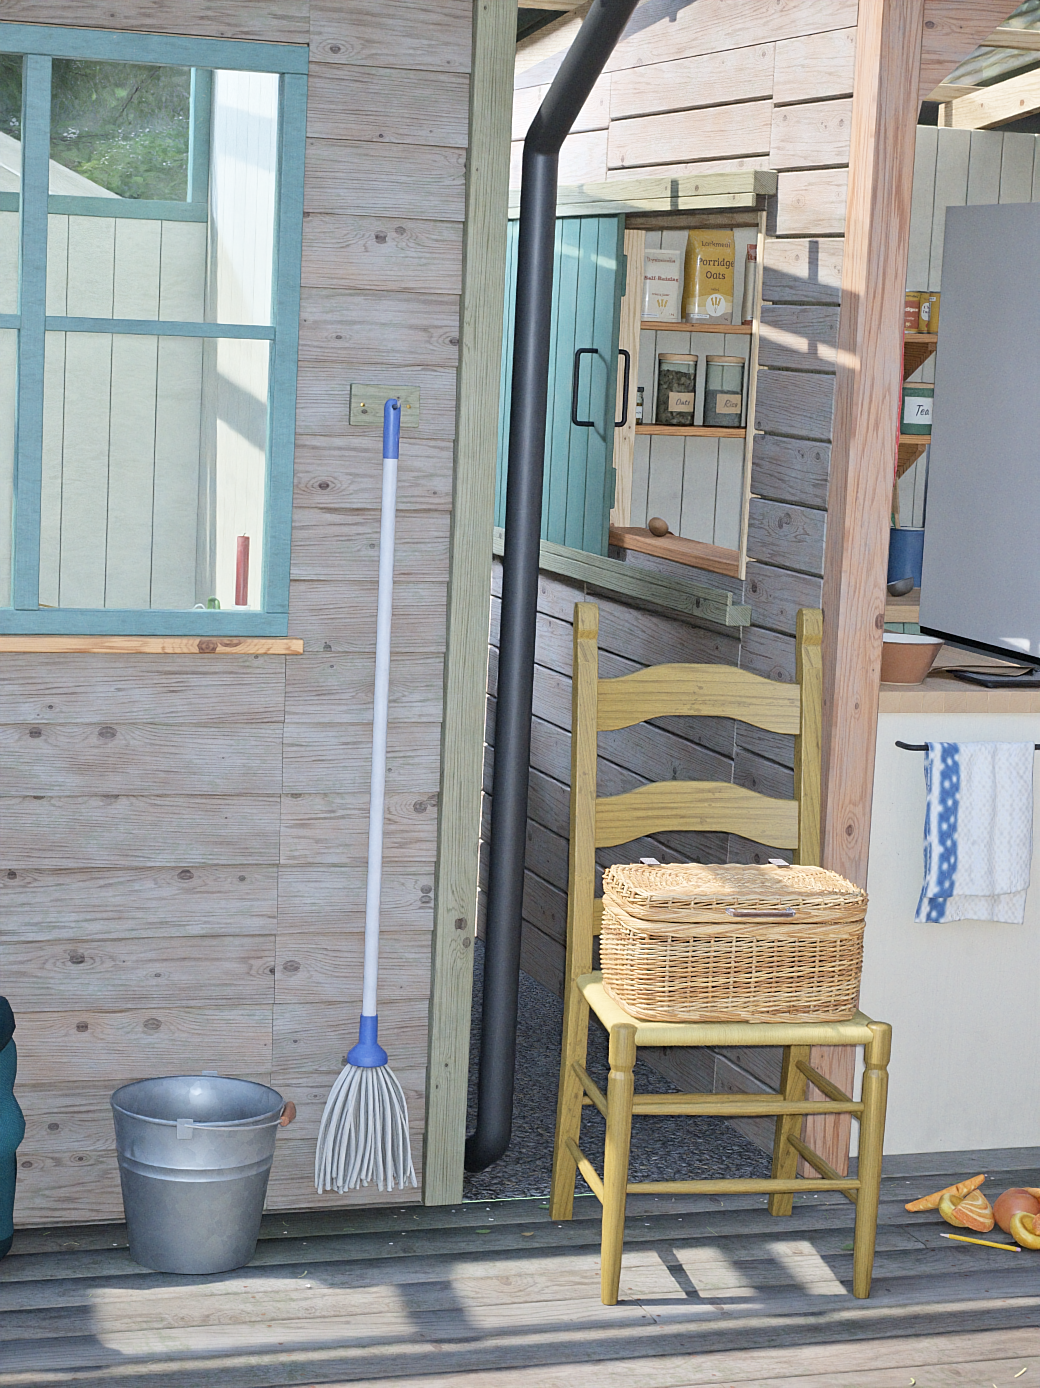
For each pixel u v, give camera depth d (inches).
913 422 287.32
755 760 213.48
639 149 236.91
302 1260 182.69
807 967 177.57
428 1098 193.87
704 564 222.87
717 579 220.64
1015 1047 214.25
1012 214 238.34
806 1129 204.52
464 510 188.24
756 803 192.04
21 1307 171.91
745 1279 183.13
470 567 188.96
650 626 234.27
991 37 268.63
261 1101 185.18
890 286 196.65
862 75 195.89
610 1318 174.80
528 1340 170.33
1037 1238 191.20
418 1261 183.52
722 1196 200.22
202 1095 186.78
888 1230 194.46
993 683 210.55
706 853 222.75
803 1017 178.05
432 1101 193.67
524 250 187.89
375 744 186.56
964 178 292.02
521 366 188.86
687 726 226.53
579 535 246.56
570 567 246.90
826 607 201.38
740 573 215.80
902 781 207.88
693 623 225.75
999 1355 171.63
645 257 276.66
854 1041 177.76
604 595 247.36
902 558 287.13
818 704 191.88
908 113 195.19
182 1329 169.45
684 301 280.52
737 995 176.95
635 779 237.63
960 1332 175.26
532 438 189.38
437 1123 194.03
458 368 187.55
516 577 190.63
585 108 249.57
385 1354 166.94
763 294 212.19
